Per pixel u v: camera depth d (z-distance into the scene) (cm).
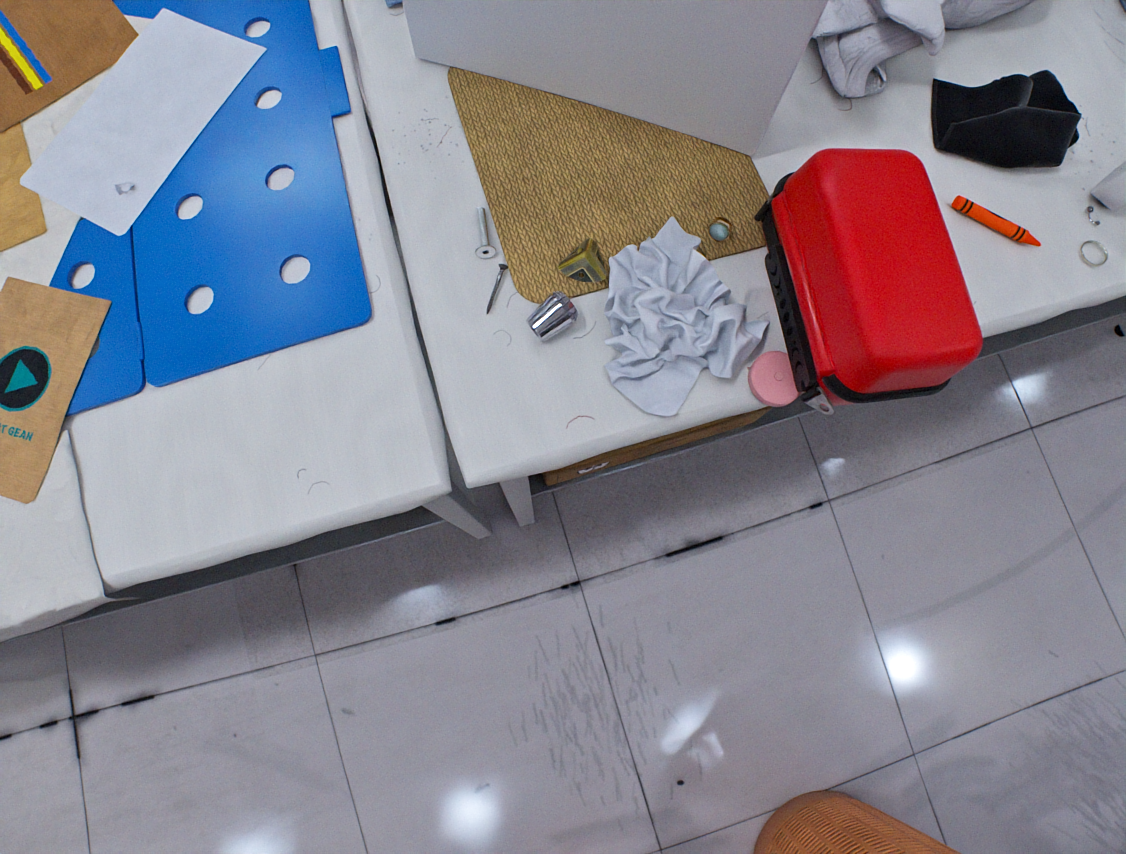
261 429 54.4
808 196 48.1
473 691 128.4
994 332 58.3
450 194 60.0
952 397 144.2
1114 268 59.1
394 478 53.4
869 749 125.3
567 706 127.8
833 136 62.3
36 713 125.4
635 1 48.2
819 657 130.1
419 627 131.4
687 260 56.9
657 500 138.2
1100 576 134.0
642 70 55.1
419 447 54.1
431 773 124.2
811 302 48.9
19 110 61.6
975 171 61.5
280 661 129.2
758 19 45.7
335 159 60.2
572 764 124.9
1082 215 60.5
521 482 76.1
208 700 126.9
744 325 55.8
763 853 114.7
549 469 55.6
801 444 141.3
